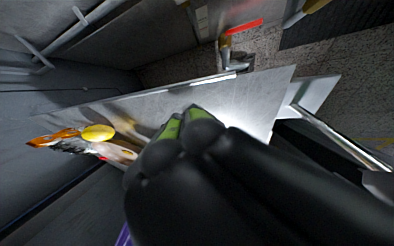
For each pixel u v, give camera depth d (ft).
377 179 0.177
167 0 0.772
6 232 0.800
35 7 0.650
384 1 1.234
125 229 0.366
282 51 1.768
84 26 0.776
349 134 2.582
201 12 0.959
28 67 1.107
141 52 1.567
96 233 1.464
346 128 2.488
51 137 0.652
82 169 1.415
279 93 0.288
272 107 0.322
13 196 0.933
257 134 0.419
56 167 1.197
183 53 2.129
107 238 1.583
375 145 2.637
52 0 0.628
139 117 0.519
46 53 1.026
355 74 1.767
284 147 1.663
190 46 1.681
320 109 2.310
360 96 1.972
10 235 0.782
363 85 1.847
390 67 1.618
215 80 0.298
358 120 2.294
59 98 1.298
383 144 2.566
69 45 1.085
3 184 0.898
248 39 1.756
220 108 0.369
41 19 0.737
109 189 1.706
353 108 2.146
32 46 0.905
